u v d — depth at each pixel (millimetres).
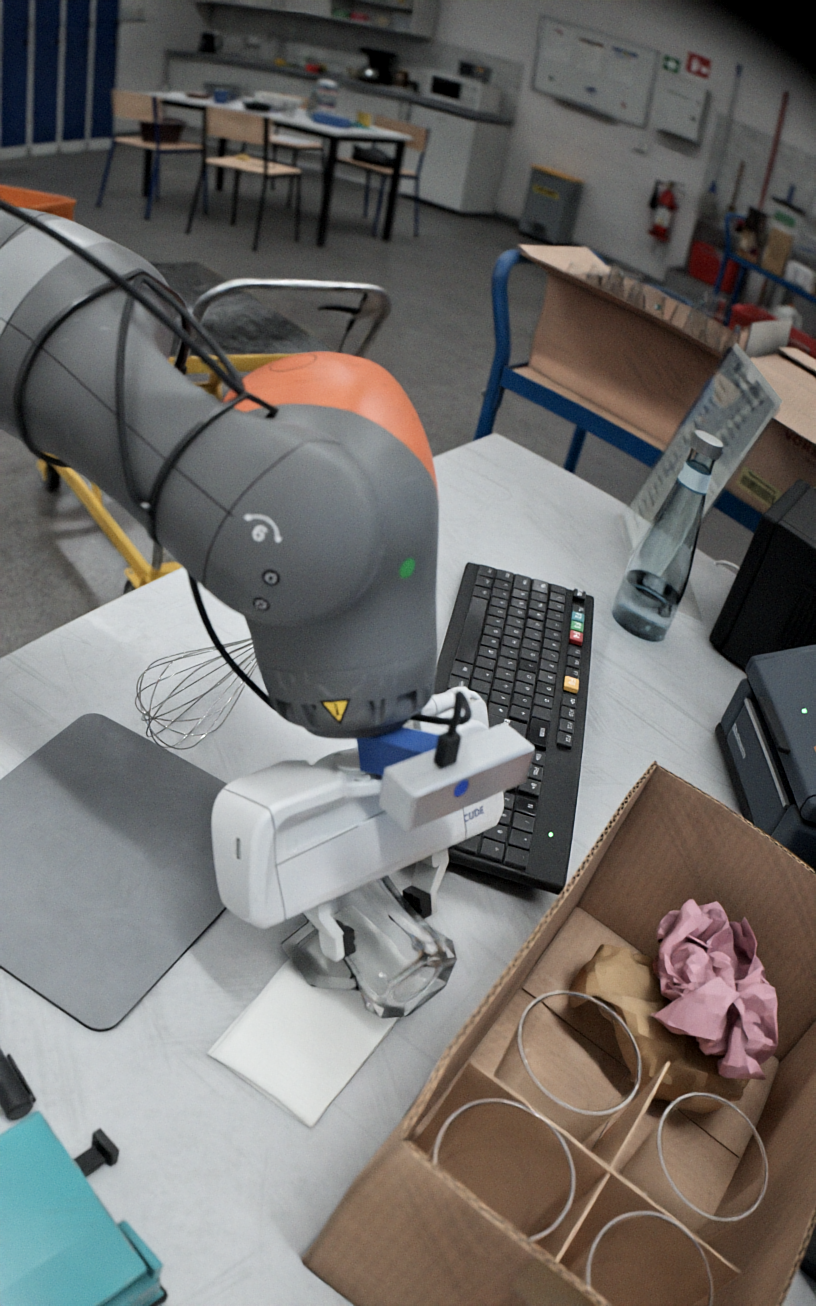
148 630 881
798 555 790
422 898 634
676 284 4999
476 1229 419
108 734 793
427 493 466
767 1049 521
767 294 4796
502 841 707
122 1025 645
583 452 3125
